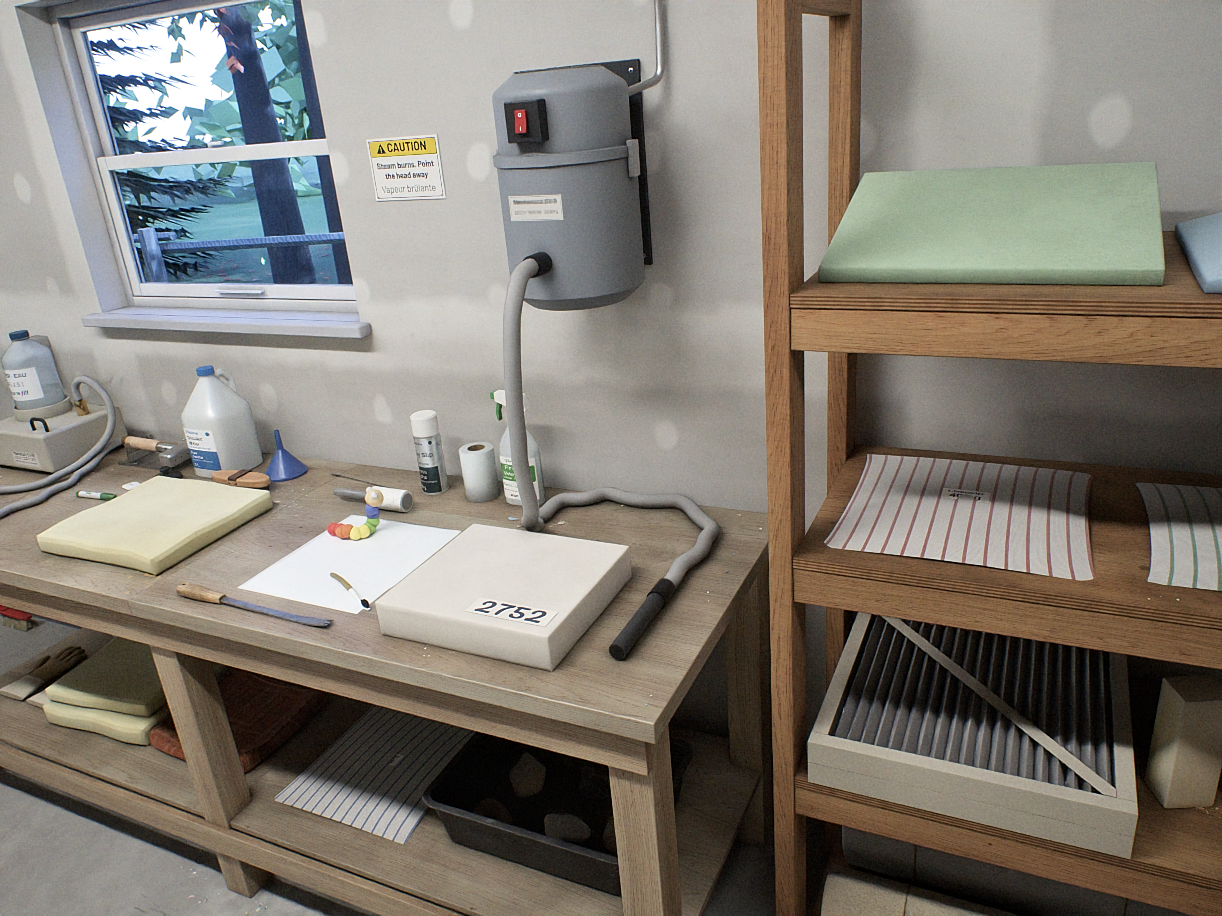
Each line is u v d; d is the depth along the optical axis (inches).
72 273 108.41
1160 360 44.12
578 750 59.22
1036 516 57.47
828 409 69.29
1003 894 69.56
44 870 92.89
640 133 71.62
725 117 68.80
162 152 100.16
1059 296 45.45
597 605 65.19
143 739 94.95
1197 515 55.74
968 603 53.05
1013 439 68.37
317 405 98.75
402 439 95.20
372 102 81.70
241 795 85.08
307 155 91.69
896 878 76.51
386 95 80.81
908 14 61.07
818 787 62.67
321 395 97.94
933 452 70.08
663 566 71.67
